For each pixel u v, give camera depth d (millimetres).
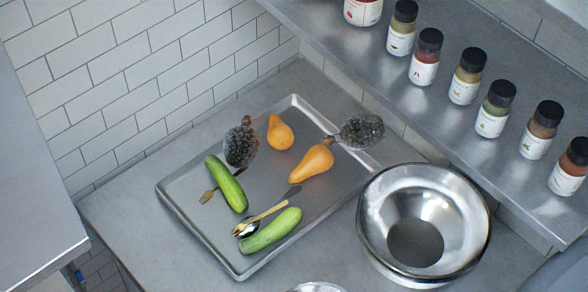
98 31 1434
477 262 1505
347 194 1688
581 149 1043
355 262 1627
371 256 1510
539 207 1110
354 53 1296
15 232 684
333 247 1649
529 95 1243
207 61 1745
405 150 1814
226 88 1876
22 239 698
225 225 1662
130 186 1739
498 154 1168
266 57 1912
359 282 1599
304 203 1700
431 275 1561
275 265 1620
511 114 1218
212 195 1696
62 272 1902
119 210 1699
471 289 1593
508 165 1156
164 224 1678
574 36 823
